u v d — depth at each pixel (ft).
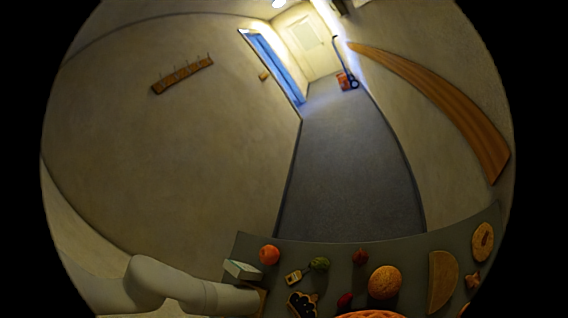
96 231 0.731
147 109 1.978
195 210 2.574
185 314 0.724
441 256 0.312
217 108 3.595
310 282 0.829
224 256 2.779
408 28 0.767
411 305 0.268
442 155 1.201
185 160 2.632
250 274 0.962
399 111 2.835
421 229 1.949
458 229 0.327
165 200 2.095
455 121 0.688
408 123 2.448
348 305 0.550
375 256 0.701
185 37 2.700
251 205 3.934
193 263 2.128
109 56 0.883
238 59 4.731
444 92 0.734
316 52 11.164
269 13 7.450
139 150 1.809
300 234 4.010
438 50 0.494
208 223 2.737
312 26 9.100
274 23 9.397
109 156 1.260
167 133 2.355
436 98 0.963
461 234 0.283
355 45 4.022
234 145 3.894
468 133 0.485
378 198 3.266
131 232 1.348
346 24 3.465
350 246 0.869
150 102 2.031
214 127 3.424
